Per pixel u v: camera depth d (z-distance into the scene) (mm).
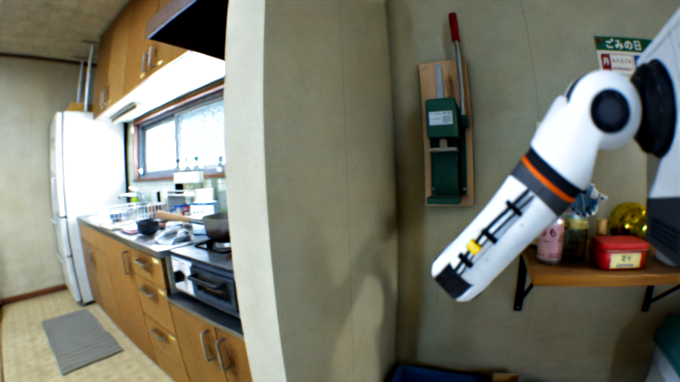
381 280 900
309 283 538
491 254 359
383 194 906
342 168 659
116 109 1696
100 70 1743
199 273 817
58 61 1868
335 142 629
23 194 1679
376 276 858
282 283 466
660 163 206
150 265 982
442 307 985
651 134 195
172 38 920
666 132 177
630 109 196
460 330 954
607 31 613
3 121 1447
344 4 669
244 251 472
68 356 1094
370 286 816
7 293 1432
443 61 893
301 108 515
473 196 891
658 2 476
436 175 878
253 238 458
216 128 1617
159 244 1006
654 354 514
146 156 2204
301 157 517
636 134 212
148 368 1211
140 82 1295
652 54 187
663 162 198
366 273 788
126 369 1155
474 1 828
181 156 1838
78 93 2047
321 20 570
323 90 583
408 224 1030
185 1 676
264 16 414
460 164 898
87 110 1919
